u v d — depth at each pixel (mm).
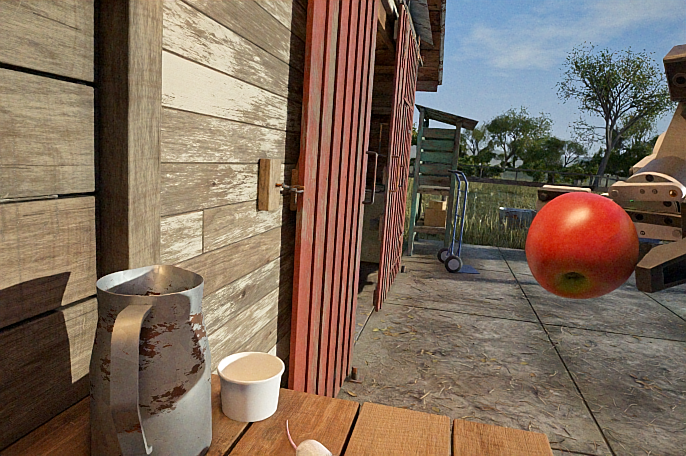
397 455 533
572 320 3710
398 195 4071
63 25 510
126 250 599
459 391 2425
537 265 290
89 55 553
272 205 1240
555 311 3925
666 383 2645
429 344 3038
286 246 1487
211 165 967
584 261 267
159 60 616
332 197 1713
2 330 482
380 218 3386
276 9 1213
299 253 1436
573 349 3086
